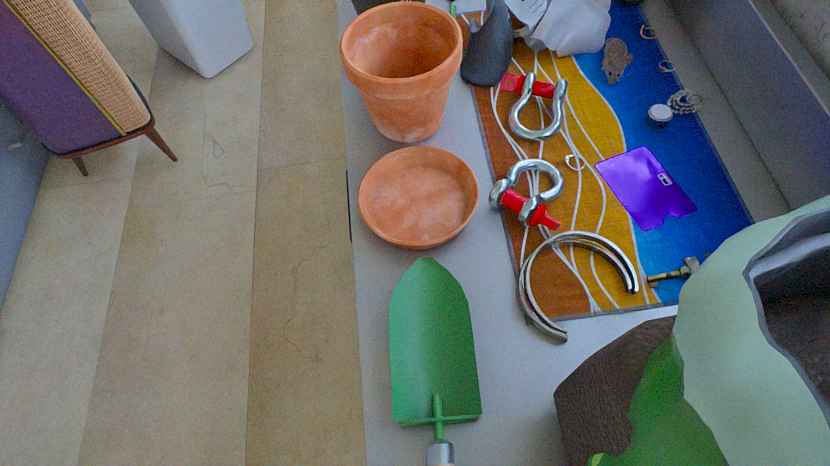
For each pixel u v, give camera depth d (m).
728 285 0.185
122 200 1.603
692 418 0.203
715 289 0.187
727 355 0.177
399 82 0.479
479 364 0.450
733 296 0.183
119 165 1.675
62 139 1.442
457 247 0.509
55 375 1.336
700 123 0.560
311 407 1.247
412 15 0.544
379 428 0.430
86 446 1.241
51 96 1.330
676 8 0.649
